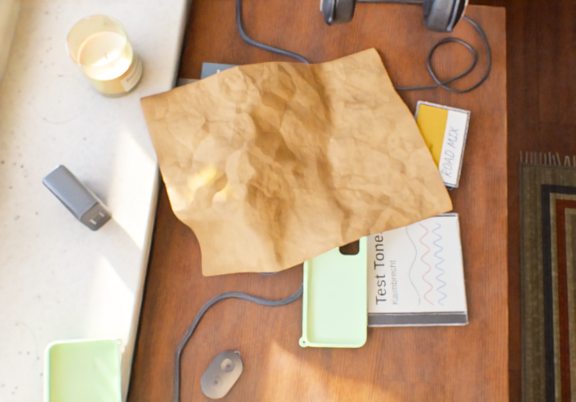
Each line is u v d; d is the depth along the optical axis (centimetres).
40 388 64.5
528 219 164.0
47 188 65.0
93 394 62.9
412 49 82.4
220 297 72.5
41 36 76.4
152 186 70.8
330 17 68.5
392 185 75.0
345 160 76.4
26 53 75.7
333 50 82.4
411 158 76.1
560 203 165.3
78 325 66.4
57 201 70.3
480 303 72.8
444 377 70.5
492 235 75.2
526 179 167.2
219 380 69.4
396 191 74.7
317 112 77.5
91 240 69.0
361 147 76.5
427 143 77.0
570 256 161.2
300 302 73.0
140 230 69.3
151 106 72.7
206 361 71.1
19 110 73.6
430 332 71.9
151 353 71.3
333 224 71.7
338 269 72.2
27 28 76.7
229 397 69.9
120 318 66.6
